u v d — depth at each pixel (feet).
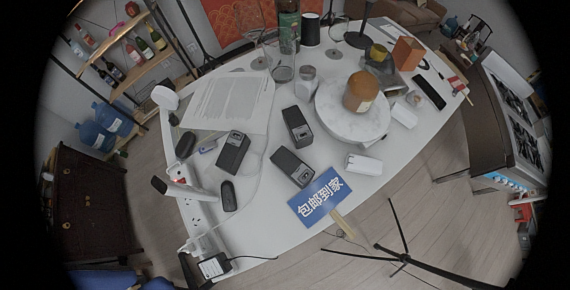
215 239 0.937
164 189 0.599
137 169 3.806
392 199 3.330
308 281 2.771
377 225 3.143
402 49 1.378
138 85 3.715
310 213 1.073
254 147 1.281
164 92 1.196
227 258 0.869
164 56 2.979
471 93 2.269
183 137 1.247
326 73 1.544
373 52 0.730
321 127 1.323
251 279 2.805
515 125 1.268
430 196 3.255
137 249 2.699
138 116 4.092
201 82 1.585
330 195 1.112
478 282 0.519
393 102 1.402
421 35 5.987
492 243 2.341
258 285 2.751
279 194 1.145
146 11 1.876
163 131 1.384
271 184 1.173
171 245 3.032
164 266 2.793
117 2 1.540
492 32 3.380
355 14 5.044
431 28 5.437
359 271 2.781
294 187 1.159
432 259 2.635
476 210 2.891
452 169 3.451
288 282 2.776
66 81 1.622
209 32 3.964
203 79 1.602
